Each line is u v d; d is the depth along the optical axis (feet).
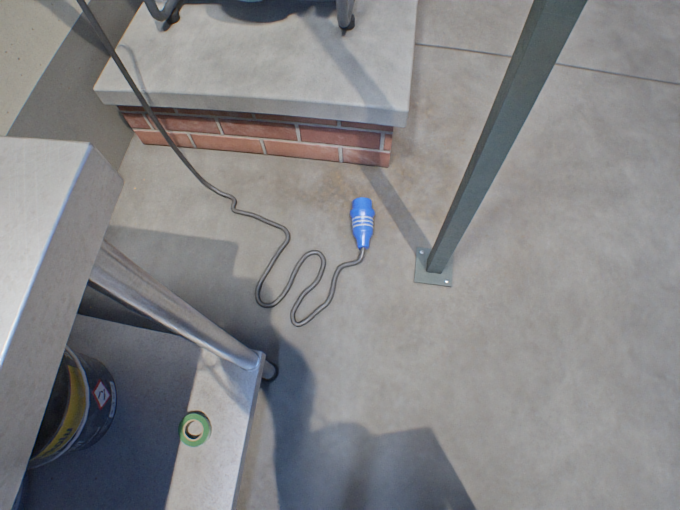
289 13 3.670
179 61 3.484
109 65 3.528
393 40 3.469
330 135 3.759
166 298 1.350
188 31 3.644
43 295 0.684
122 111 3.840
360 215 3.685
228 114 3.687
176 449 2.489
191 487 2.395
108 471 2.436
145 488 2.394
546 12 1.262
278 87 3.294
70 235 0.741
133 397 2.626
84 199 0.769
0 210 0.715
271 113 3.440
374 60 3.376
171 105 3.511
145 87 3.380
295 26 3.590
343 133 3.703
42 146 0.773
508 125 1.804
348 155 4.002
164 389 2.645
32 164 0.755
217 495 2.374
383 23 3.564
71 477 2.422
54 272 0.707
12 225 0.701
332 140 3.823
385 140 3.697
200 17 3.719
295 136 3.852
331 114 3.341
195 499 2.365
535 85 1.561
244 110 3.451
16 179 0.742
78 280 0.778
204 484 2.401
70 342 2.787
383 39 3.478
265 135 3.906
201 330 1.688
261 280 3.648
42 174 0.743
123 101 3.535
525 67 1.491
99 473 2.431
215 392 2.630
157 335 2.794
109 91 3.425
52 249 0.696
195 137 4.097
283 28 3.586
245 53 3.476
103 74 3.485
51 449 2.041
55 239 0.701
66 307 0.749
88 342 2.784
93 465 2.452
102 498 2.370
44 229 0.695
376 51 3.419
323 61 3.392
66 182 0.734
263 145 4.062
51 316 0.709
